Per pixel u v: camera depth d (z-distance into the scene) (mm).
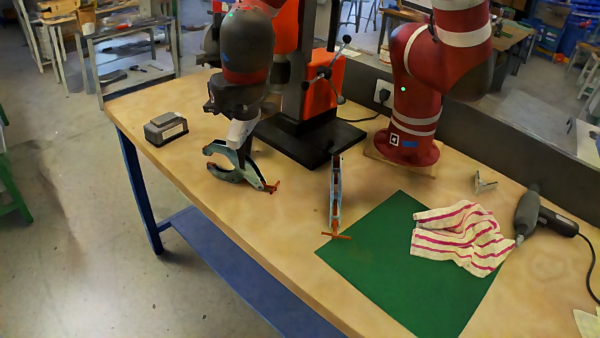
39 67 3588
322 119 993
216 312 1373
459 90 599
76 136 2426
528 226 660
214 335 1279
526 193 757
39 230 1591
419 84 791
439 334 492
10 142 2287
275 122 969
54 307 1235
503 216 751
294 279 583
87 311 1260
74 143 2342
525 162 834
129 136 967
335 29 888
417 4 754
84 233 1635
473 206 688
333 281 585
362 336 499
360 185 818
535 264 618
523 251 652
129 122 993
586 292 549
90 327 1199
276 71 791
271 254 626
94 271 1447
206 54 1224
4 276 1309
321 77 830
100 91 2699
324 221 709
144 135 935
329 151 896
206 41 1194
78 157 2197
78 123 2599
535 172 819
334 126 1011
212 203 728
